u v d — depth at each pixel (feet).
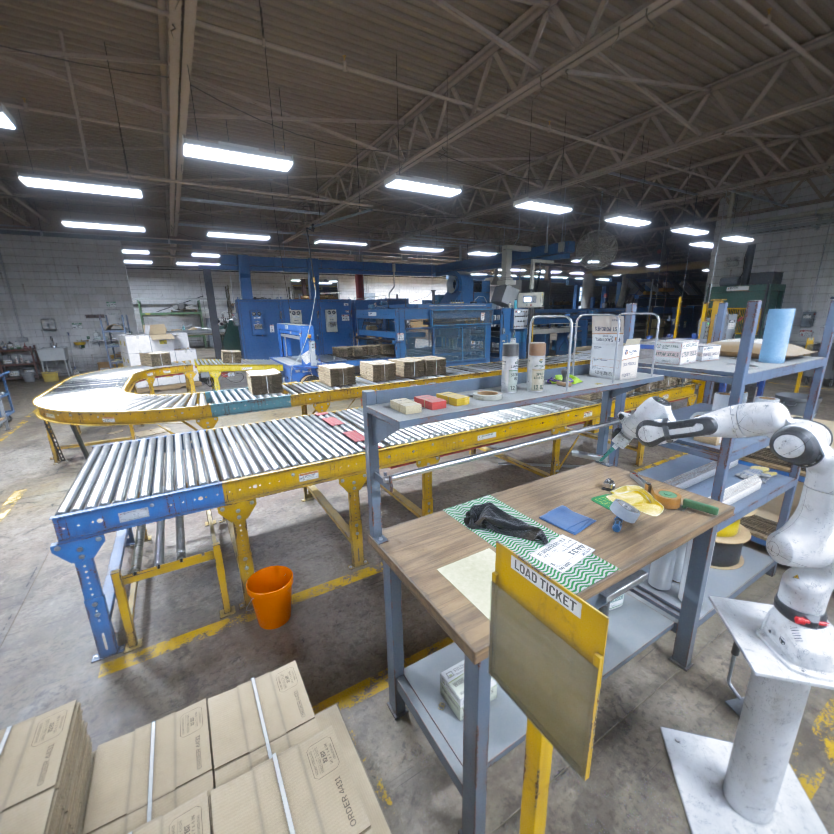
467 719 4.084
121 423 13.305
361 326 37.979
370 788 4.655
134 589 8.077
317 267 42.861
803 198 33.808
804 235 34.091
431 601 4.111
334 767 3.187
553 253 35.547
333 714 5.516
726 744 5.467
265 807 2.953
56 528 6.416
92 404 14.359
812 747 5.448
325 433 10.461
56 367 39.943
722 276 39.531
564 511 5.831
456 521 5.657
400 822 4.720
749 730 4.495
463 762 4.302
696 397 16.344
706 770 5.165
